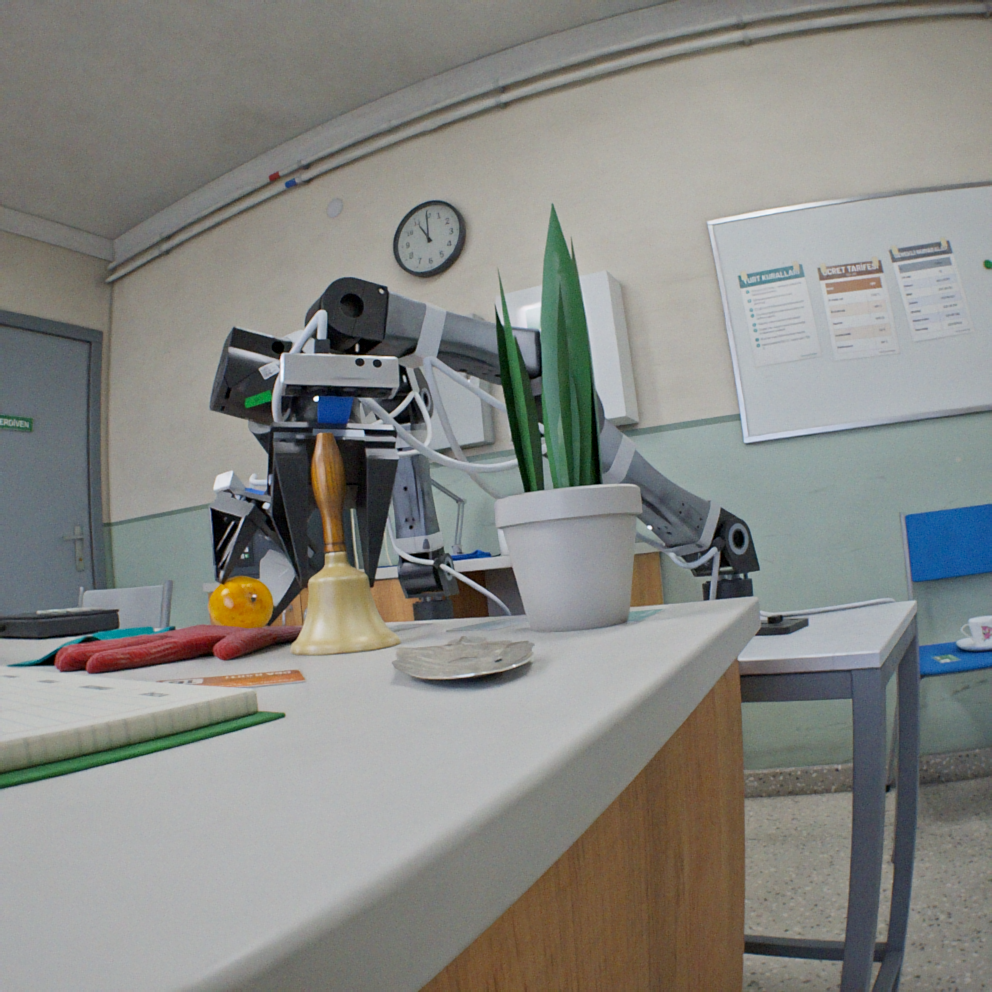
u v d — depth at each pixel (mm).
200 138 2709
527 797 168
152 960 80
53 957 75
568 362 528
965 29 1759
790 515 2078
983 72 1749
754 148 2121
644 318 2283
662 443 2253
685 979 379
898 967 839
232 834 137
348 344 667
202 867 117
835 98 1993
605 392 2180
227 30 2053
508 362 580
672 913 357
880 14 1845
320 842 133
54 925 85
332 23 2141
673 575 2228
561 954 222
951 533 1813
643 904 310
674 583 2226
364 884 113
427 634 601
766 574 2105
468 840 142
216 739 232
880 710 597
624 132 2315
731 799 541
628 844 296
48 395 3115
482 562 2010
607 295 2181
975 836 1401
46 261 3109
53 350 3149
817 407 2038
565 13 2222
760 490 2119
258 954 87
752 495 2129
